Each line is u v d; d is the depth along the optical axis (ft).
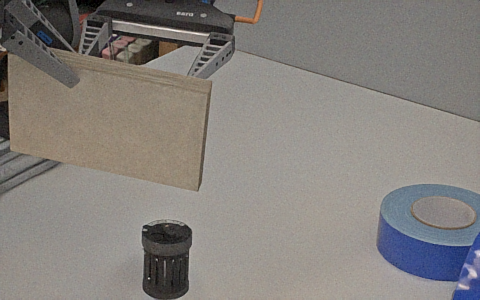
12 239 4.370
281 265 4.310
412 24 5.573
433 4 5.472
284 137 5.284
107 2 3.652
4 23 3.034
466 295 3.499
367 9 5.683
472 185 4.961
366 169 5.043
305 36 5.942
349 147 5.227
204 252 4.363
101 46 3.557
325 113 5.542
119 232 4.459
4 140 4.905
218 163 5.019
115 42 12.081
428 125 5.483
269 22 6.036
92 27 3.559
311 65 5.984
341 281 4.233
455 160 5.167
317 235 4.519
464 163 5.145
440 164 5.124
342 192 4.844
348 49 5.825
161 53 11.964
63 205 4.622
